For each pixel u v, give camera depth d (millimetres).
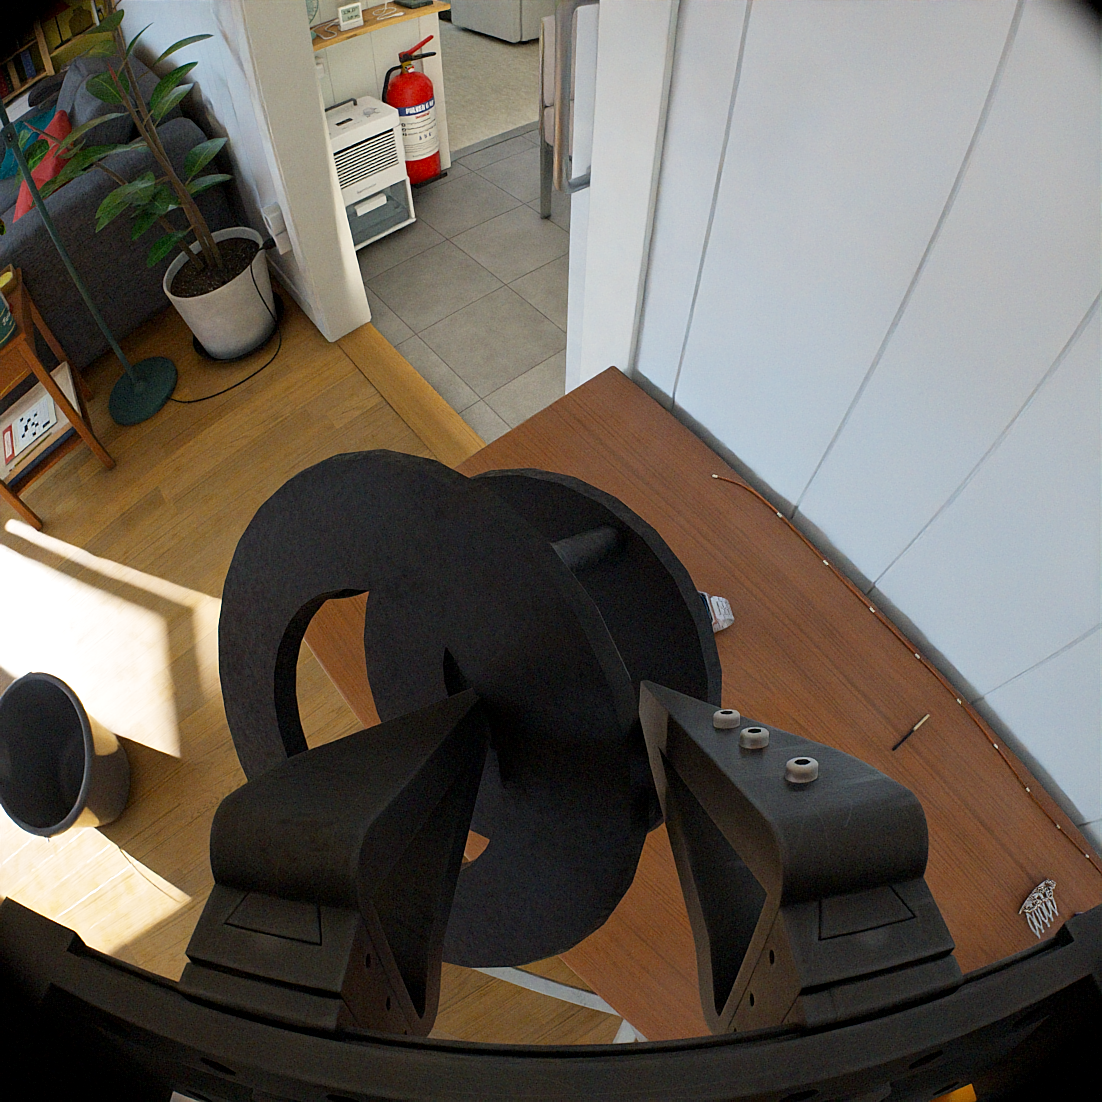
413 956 86
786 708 498
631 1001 382
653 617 173
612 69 416
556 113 495
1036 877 407
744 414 575
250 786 73
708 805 91
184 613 1326
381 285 1838
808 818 67
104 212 1051
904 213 328
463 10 2854
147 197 1157
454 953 138
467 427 1580
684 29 352
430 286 1833
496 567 124
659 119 420
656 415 634
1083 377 284
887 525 502
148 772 1139
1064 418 310
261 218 1632
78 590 1334
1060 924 378
